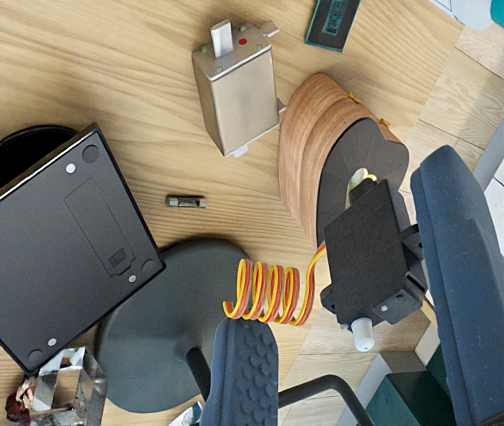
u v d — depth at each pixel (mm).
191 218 422
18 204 291
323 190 393
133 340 430
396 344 2478
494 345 92
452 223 111
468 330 97
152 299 420
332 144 379
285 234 488
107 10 313
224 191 426
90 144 296
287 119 415
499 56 1846
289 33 386
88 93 331
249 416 144
